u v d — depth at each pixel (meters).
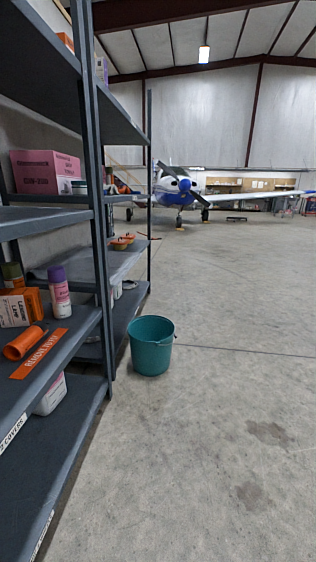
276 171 12.837
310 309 2.128
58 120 1.237
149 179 1.952
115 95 13.125
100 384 1.090
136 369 1.320
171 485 0.822
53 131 1.278
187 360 1.437
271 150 13.184
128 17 7.923
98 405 0.989
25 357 0.671
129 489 0.808
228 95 12.489
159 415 1.078
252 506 0.773
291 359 1.472
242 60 11.732
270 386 1.260
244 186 13.794
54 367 0.637
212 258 3.699
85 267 1.325
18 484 0.714
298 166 13.317
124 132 1.451
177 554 0.666
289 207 13.484
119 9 7.874
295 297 2.370
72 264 1.370
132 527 0.717
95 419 1.051
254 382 1.283
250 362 1.435
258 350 1.548
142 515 0.744
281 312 2.058
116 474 0.850
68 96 0.913
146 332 1.467
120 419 1.054
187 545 0.684
